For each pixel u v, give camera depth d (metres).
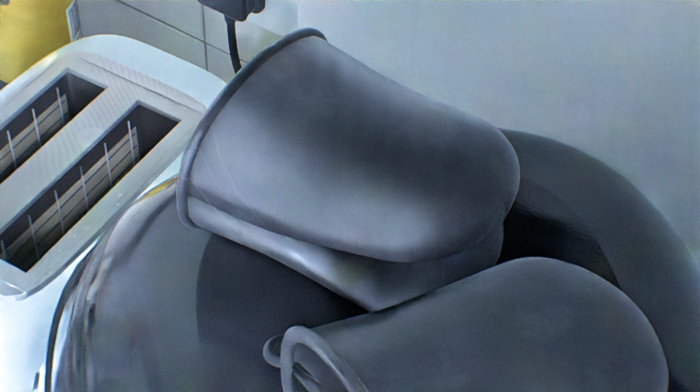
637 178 0.661
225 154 0.470
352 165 0.463
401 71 0.714
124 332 0.495
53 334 0.563
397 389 0.392
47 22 0.973
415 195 0.453
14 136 0.833
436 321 0.420
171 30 1.034
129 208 0.556
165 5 1.018
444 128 0.478
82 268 0.549
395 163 0.462
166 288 0.503
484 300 0.427
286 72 0.487
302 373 0.439
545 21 0.633
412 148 0.467
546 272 0.435
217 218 0.482
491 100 0.688
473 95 0.693
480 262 0.492
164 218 0.531
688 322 0.502
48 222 0.798
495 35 0.658
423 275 0.481
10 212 0.766
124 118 0.829
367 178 0.459
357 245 0.456
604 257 0.518
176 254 0.515
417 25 0.685
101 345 0.498
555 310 0.419
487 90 0.685
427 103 0.495
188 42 1.031
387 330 0.416
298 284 0.504
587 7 0.613
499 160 0.473
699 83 0.602
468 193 0.457
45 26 0.974
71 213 0.818
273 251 0.478
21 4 0.952
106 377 0.487
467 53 0.677
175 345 0.485
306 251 0.473
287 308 0.496
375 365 0.399
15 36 0.974
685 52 0.596
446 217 0.451
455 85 0.697
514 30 0.648
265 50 0.489
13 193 0.776
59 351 0.530
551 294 0.425
